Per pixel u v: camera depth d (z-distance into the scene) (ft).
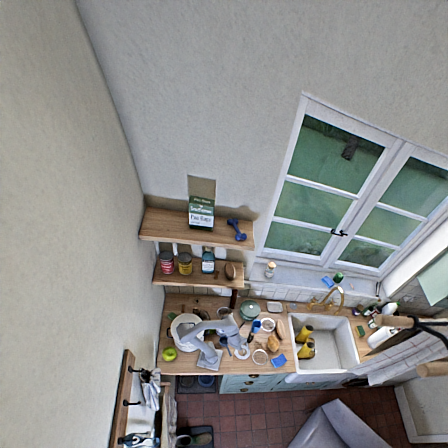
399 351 1.844
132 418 2.827
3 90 1.169
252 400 7.511
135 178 2.645
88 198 1.693
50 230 1.324
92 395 1.812
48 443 1.341
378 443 5.620
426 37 2.118
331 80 2.199
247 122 2.385
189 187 2.952
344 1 1.900
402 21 2.025
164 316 4.766
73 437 1.565
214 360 4.286
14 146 1.170
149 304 3.660
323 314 6.189
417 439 8.228
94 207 1.772
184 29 1.904
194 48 1.970
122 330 2.480
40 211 1.265
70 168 1.517
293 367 5.174
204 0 1.823
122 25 1.890
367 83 2.256
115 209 2.138
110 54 1.988
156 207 3.146
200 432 6.575
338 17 1.945
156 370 3.391
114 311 2.236
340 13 1.934
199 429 6.604
